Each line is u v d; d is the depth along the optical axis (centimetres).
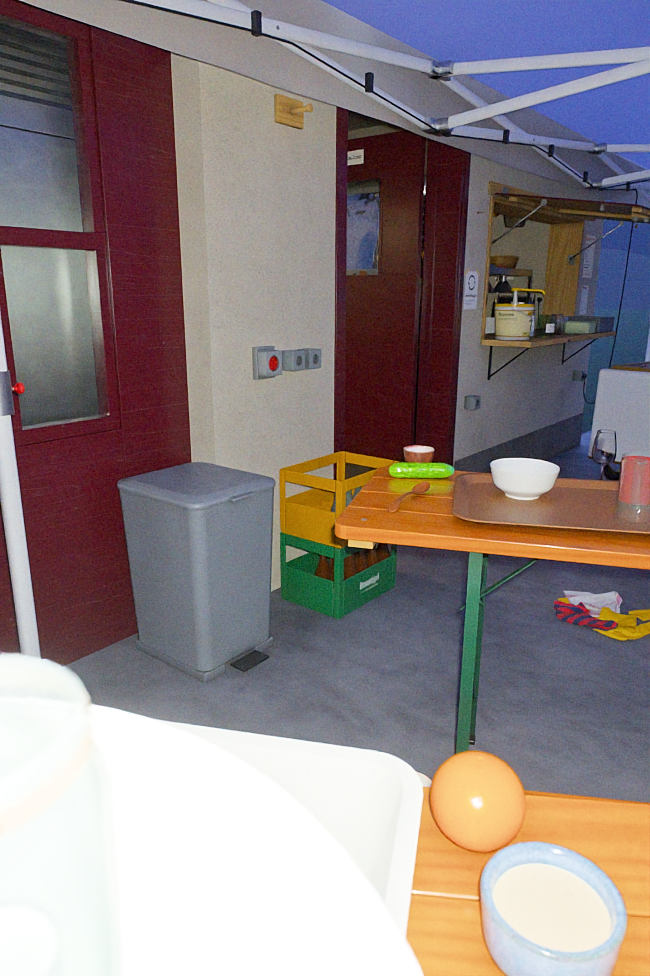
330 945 21.1
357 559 273.2
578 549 122.8
